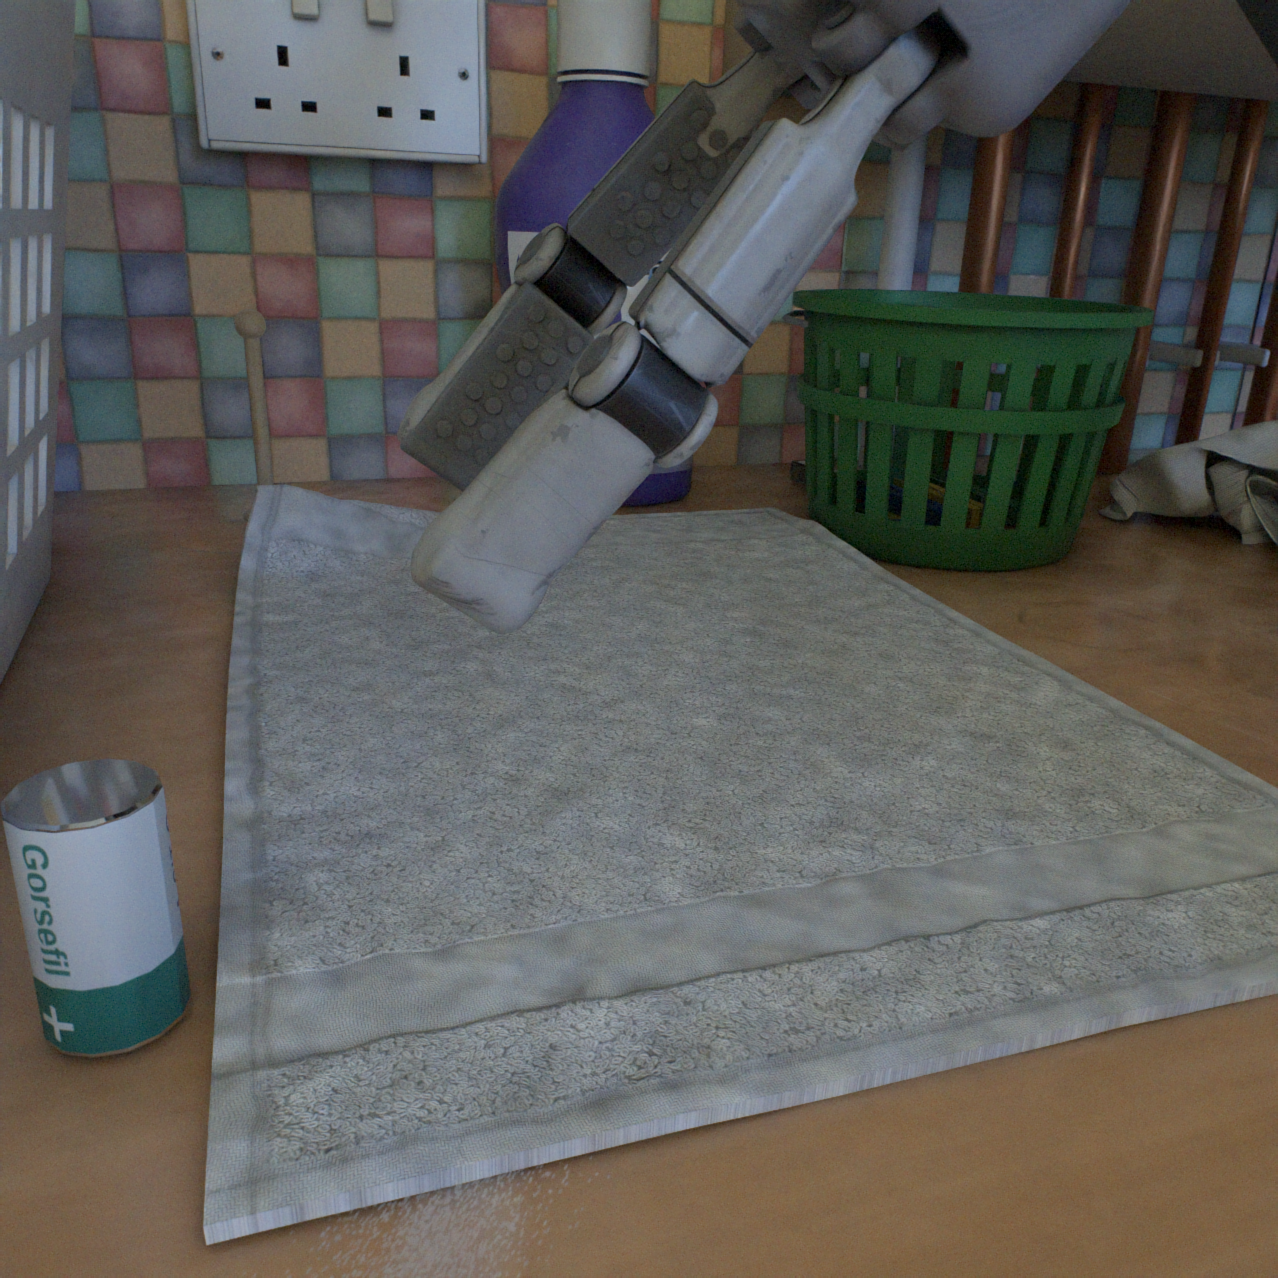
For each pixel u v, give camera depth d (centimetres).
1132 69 54.7
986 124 13.7
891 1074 20.3
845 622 43.5
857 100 13.5
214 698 35.5
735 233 13.6
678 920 24.2
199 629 41.3
